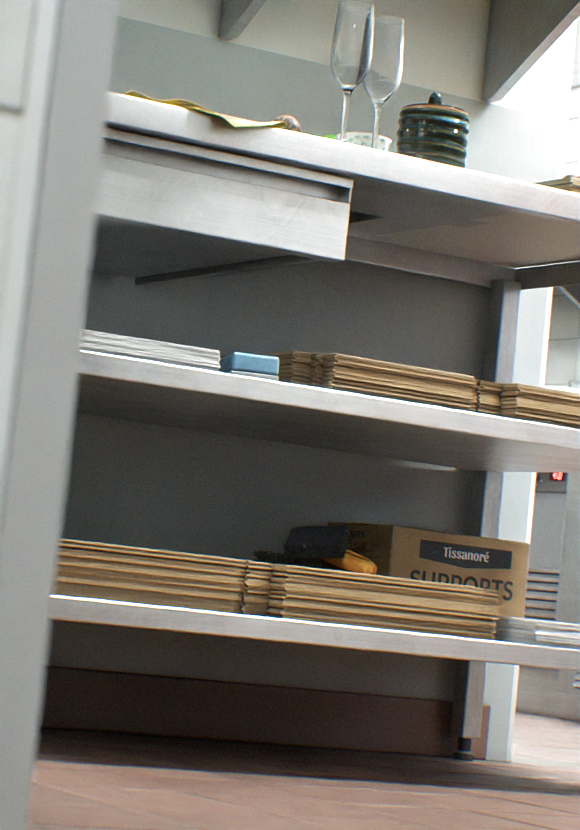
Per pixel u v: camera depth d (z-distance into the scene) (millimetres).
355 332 4084
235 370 3237
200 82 3962
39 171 1113
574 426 3494
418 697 4107
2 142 1101
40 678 1096
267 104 4023
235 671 3935
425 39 4188
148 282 3768
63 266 1113
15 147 1105
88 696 3793
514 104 4274
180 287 3923
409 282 4144
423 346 4151
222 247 3350
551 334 7756
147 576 3169
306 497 4019
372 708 4051
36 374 1104
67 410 1110
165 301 3908
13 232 1102
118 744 3545
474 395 3460
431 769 3738
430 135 3387
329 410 3260
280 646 3979
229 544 3942
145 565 3151
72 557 3100
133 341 3151
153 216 3134
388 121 4140
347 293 4081
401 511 4111
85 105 1123
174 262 3553
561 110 4325
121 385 3193
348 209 3282
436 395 3391
